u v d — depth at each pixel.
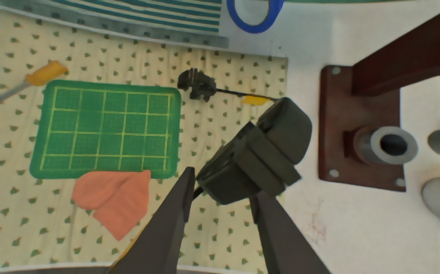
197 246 0.340
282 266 0.057
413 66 0.276
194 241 0.341
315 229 0.350
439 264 0.351
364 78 0.343
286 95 0.389
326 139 0.355
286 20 0.414
